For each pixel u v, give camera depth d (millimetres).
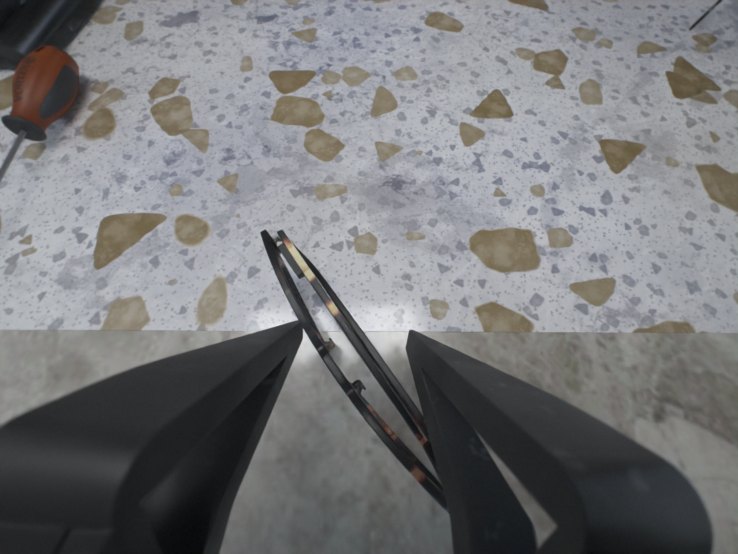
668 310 143
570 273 150
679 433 124
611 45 224
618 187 172
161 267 148
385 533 109
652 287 148
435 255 153
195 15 231
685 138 187
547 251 155
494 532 61
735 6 247
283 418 124
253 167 174
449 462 70
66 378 129
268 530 109
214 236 155
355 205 164
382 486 115
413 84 204
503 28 230
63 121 186
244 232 157
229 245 154
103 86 198
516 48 221
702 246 157
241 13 233
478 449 74
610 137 187
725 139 188
